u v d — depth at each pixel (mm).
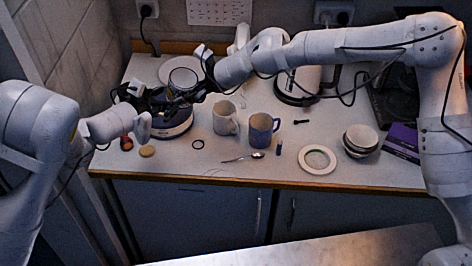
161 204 1407
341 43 723
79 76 1233
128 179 1223
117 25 1526
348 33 723
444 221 1306
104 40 1422
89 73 1307
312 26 1461
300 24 1459
